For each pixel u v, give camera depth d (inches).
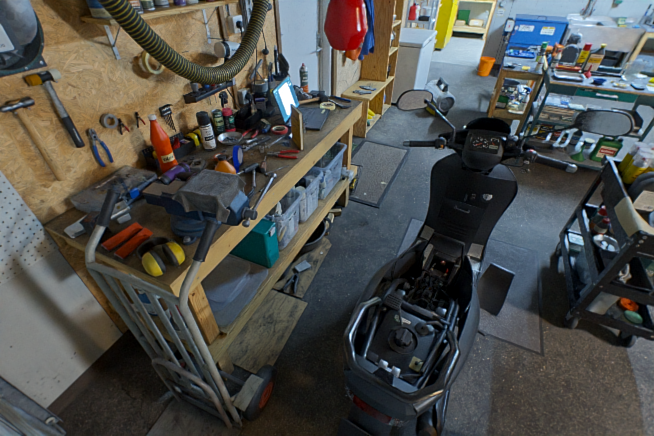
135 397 64.52
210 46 70.70
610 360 70.74
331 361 70.32
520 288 85.58
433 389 35.35
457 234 75.96
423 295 62.49
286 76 80.68
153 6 52.71
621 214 62.90
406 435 59.67
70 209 53.14
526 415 62.32
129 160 60.75
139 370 68.65
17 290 49.78
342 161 101.21
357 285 86.23
